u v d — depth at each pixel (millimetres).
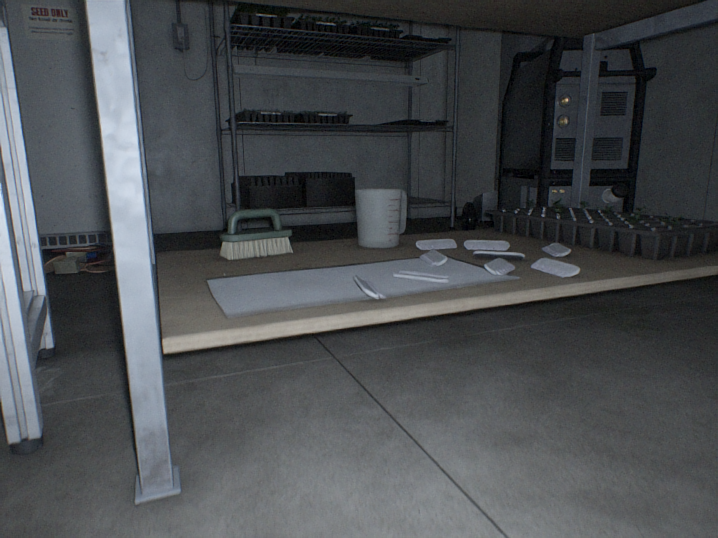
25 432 700
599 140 1737
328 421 781
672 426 755
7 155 952
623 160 1716
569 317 1284
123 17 502
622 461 669
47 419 796
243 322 637
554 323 1238
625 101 1676
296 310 686
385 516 570
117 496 609
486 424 767
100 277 1801
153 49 2725
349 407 825
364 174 3338
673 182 3040
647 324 1223
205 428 764
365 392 878
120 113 517
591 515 568
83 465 673
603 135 1702
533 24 1377
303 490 617
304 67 3053
